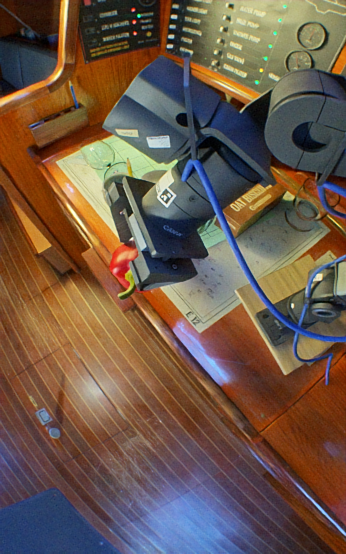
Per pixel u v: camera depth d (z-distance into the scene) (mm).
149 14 431
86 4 338
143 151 180
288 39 313
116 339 1264
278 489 816
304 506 624
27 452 1015
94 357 1226
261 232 541
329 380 422
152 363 1222
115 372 1201
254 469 1014
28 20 1181
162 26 483
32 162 670
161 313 470
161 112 147
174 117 148
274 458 348
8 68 1414
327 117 108
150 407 1140
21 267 1403
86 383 1175
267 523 880
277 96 125
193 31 437
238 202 492
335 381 421
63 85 515
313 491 321
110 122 157
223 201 205
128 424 1111
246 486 977
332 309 321
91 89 573
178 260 258
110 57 508
